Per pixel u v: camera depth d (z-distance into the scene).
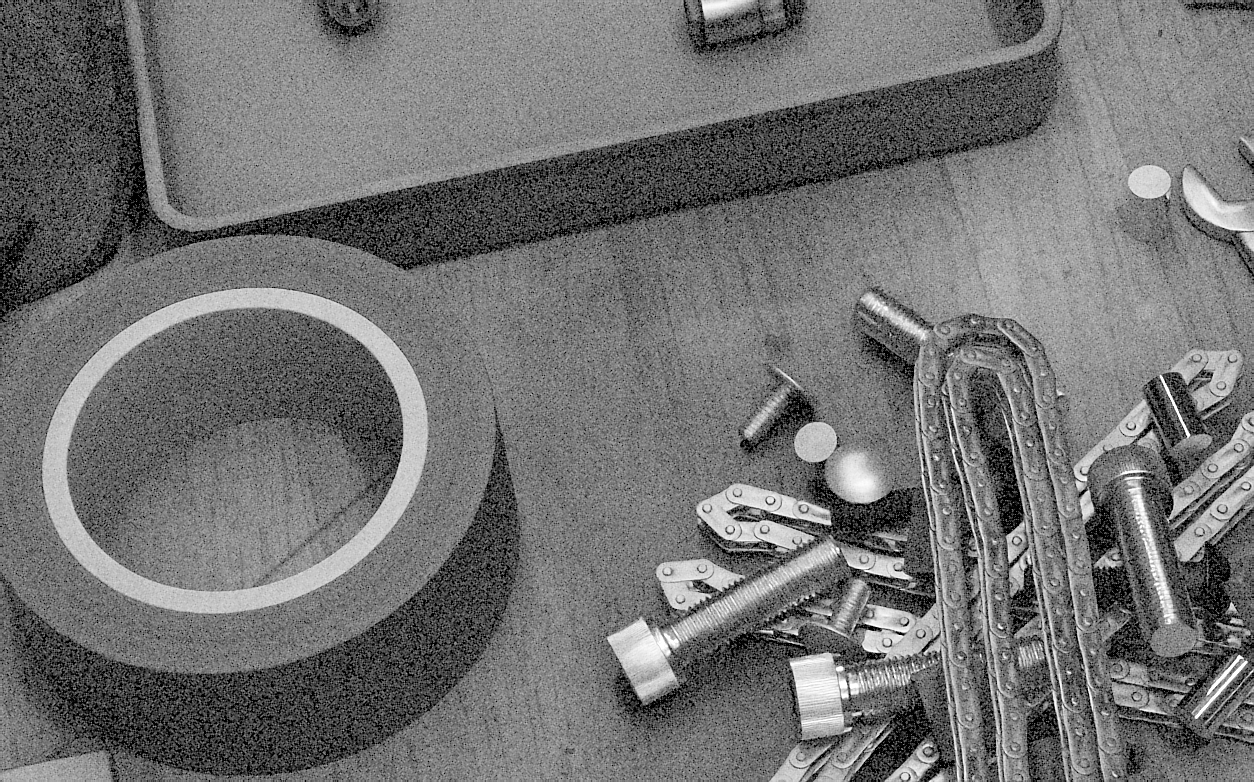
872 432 0.861
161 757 0.832
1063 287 0.878
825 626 0.811
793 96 0.877
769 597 0.817
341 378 0.862
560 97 0.926
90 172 0.930
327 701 0.809
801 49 0.925
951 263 0.886
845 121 0.886
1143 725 0.808
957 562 0.793
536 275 0.900
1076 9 0.926
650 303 0.891
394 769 0.826
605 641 0.838
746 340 0.881
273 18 0.954
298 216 0.879
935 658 0.793
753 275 0.892
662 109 0.919
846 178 0.905
